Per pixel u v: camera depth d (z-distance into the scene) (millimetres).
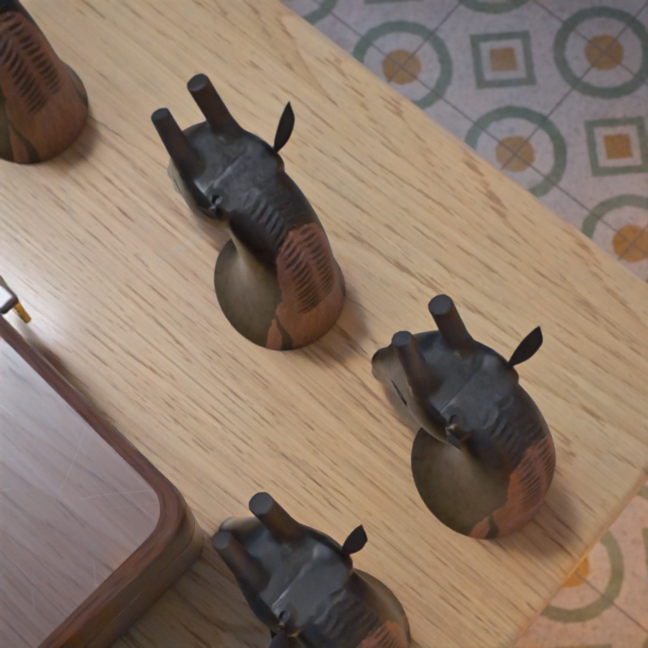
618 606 1378
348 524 462
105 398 472
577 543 460
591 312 479
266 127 496
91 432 366
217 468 466
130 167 492
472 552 459
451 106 1507
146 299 481
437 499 455
